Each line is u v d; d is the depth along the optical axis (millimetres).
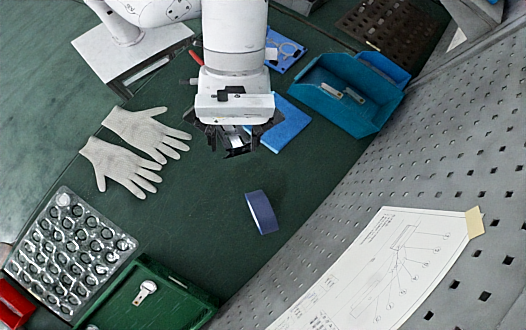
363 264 332
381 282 270
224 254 699
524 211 151
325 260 439
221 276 697
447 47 600
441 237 236
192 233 702
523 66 226
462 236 208
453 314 154
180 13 269
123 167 705
